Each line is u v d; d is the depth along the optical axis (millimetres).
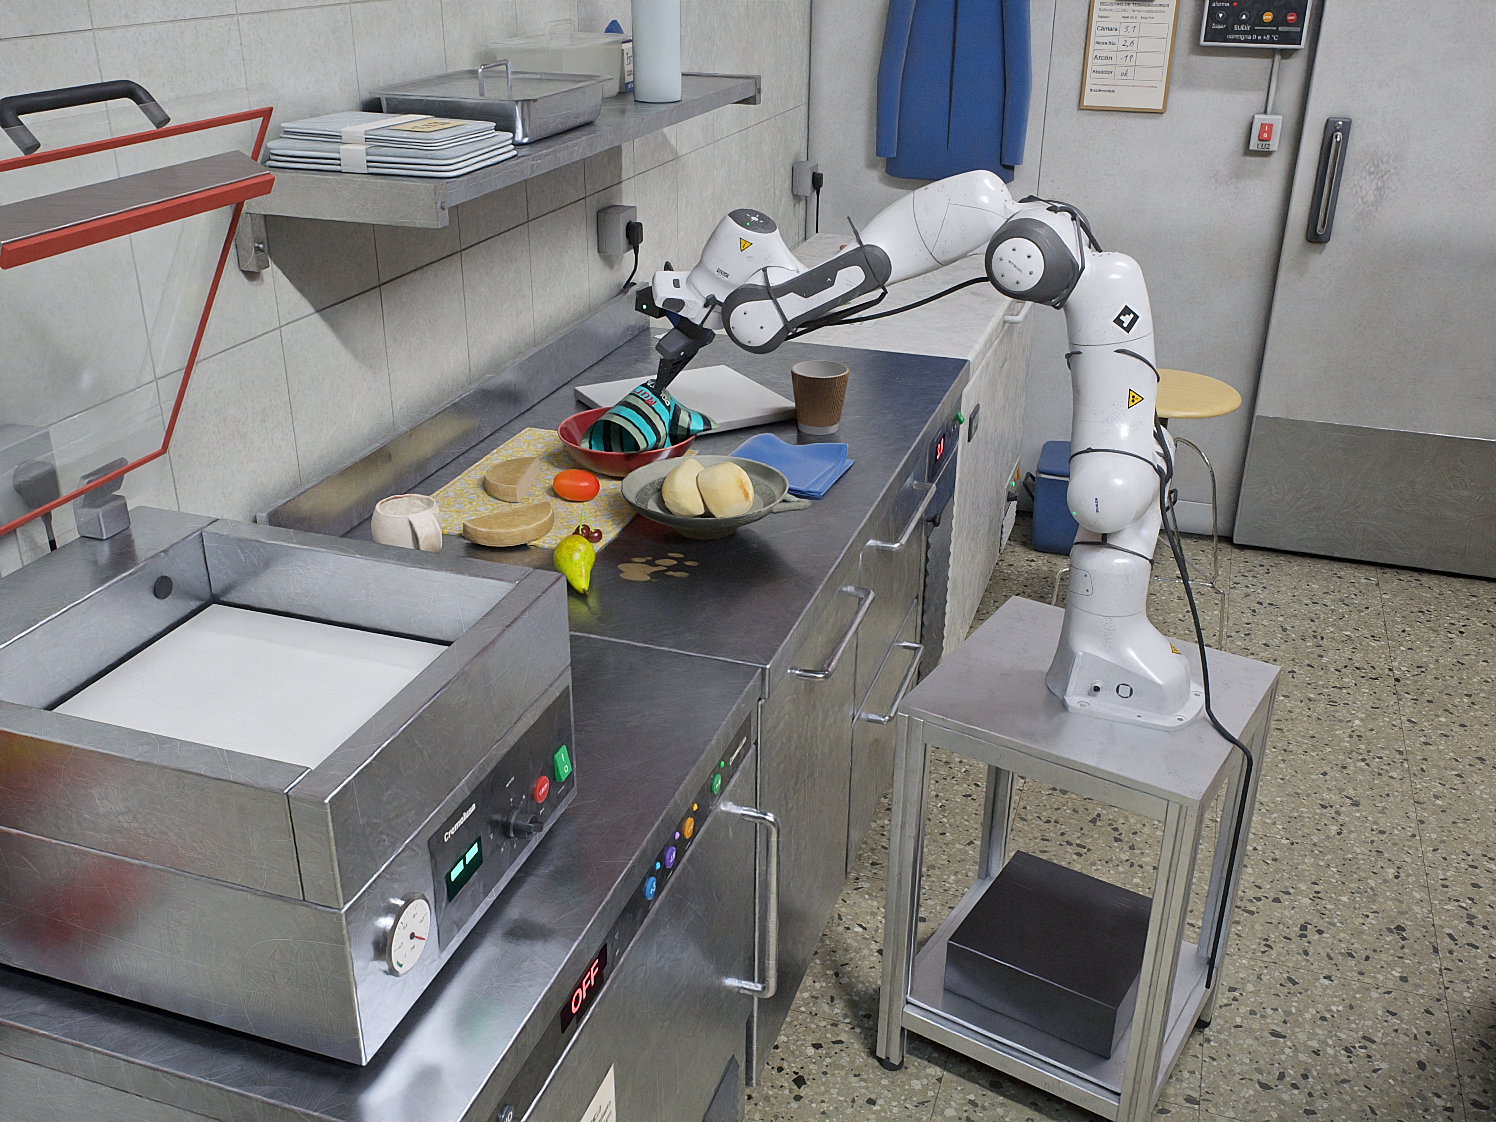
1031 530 4279
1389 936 2604
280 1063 1133
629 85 2539
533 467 2252
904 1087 2264
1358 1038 2369
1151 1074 2000
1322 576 4000
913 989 2255
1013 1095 2250
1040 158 3980
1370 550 4040
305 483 1991
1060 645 2032
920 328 3146
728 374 2724
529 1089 1213
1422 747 3190
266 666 1336
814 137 4161
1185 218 3917
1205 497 4218
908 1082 2273
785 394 2680
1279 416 3972
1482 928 2626
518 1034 1166
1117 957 2179
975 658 2131
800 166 4056
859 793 2476
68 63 1510
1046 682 2063
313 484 1988
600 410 2379
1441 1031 2385
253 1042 1153
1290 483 4036
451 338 2362
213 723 1243
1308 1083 2277
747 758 1739
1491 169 3556
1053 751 1899
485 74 2229
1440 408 3825
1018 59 3787
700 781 1548
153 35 1621
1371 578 3990
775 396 2601
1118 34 3774
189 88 1689
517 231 2531
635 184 3006
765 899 1796
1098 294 1795
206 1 1695
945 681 2067
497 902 1317
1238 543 4159
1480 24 3439
